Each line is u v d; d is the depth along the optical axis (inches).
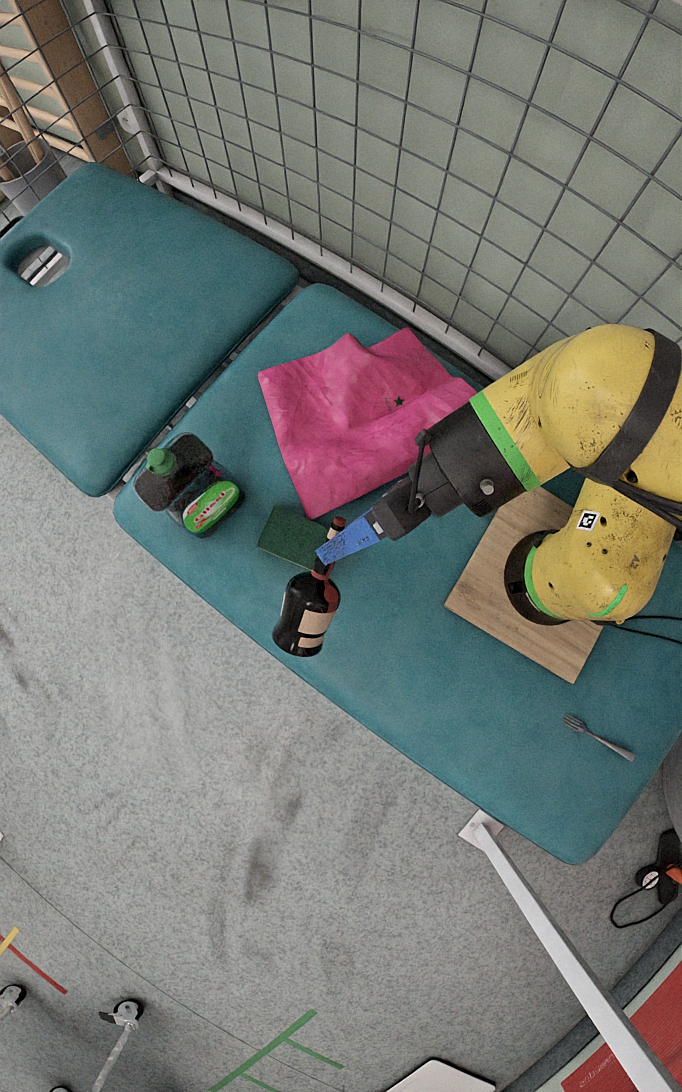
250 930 44.00
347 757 47.39
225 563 30.92
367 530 18.65
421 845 45.78
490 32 18.89
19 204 44.75
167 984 42.46
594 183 23.89
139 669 48.72
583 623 29.69
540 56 18.66
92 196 36.06
